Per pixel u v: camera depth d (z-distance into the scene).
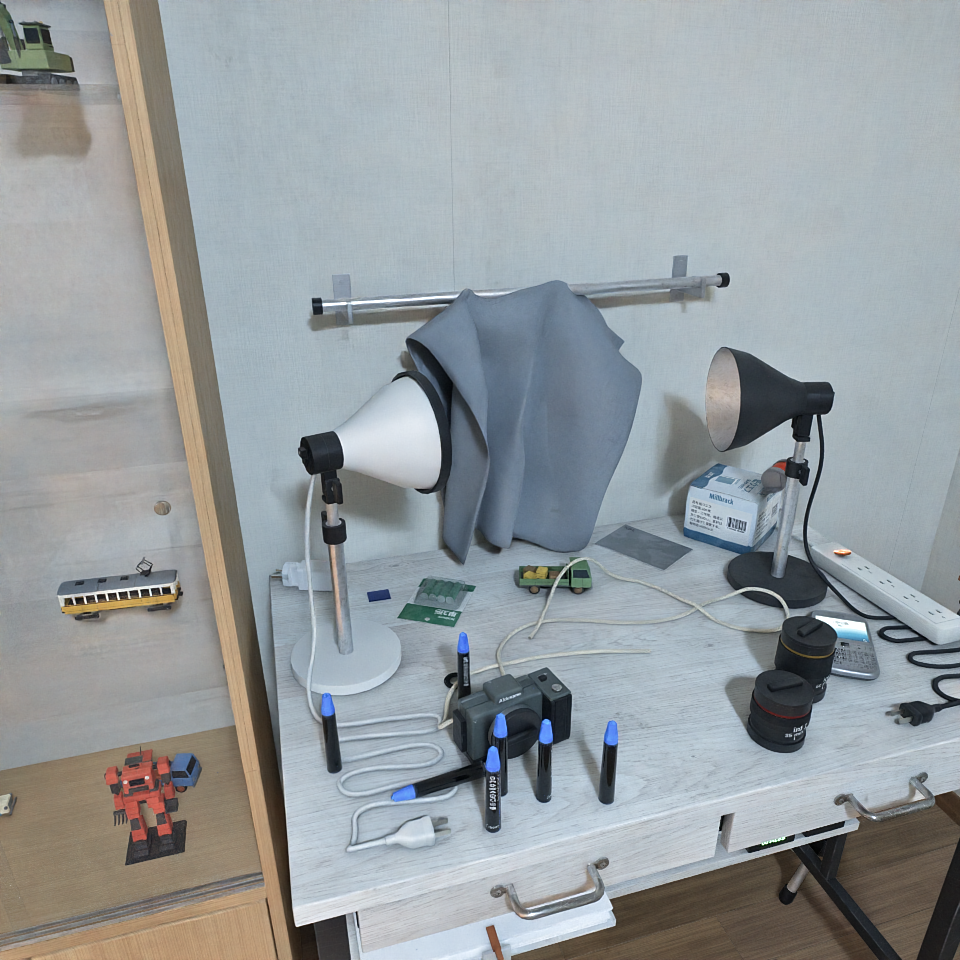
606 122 1.054
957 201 1.263
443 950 1.032
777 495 1.236
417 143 0.997
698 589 1.121
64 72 0.768
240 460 1.101
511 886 0.748
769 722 0.812
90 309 0.950
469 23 0.958
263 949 1.022
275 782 1.182
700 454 1.324
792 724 0.804
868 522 1.503
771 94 1.103
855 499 1.468
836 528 1.485
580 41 1.003
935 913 1.075
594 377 1.081
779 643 0.897
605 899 1.098
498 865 0.711
